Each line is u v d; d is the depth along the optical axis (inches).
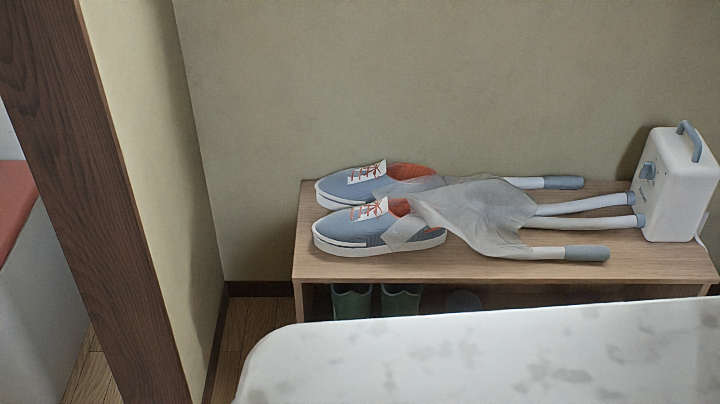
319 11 52.08
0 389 60.78
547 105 57.77
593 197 58.65
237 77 55.88
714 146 60.69
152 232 46.69
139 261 45.02
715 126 59.26
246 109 57.95
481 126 59.18
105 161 39.49
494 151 60.98
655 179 54.20
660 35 53.50
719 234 67.92
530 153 61.15
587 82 56.30
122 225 42.86
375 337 22.72
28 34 34.15
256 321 71.19
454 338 22.71
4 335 55.27
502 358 22.15
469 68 55.39
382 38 53.59
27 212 55.51
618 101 57.53
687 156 52.36
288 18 52.45
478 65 55.21
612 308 23.69
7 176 58.04
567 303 70.25
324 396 21.08
